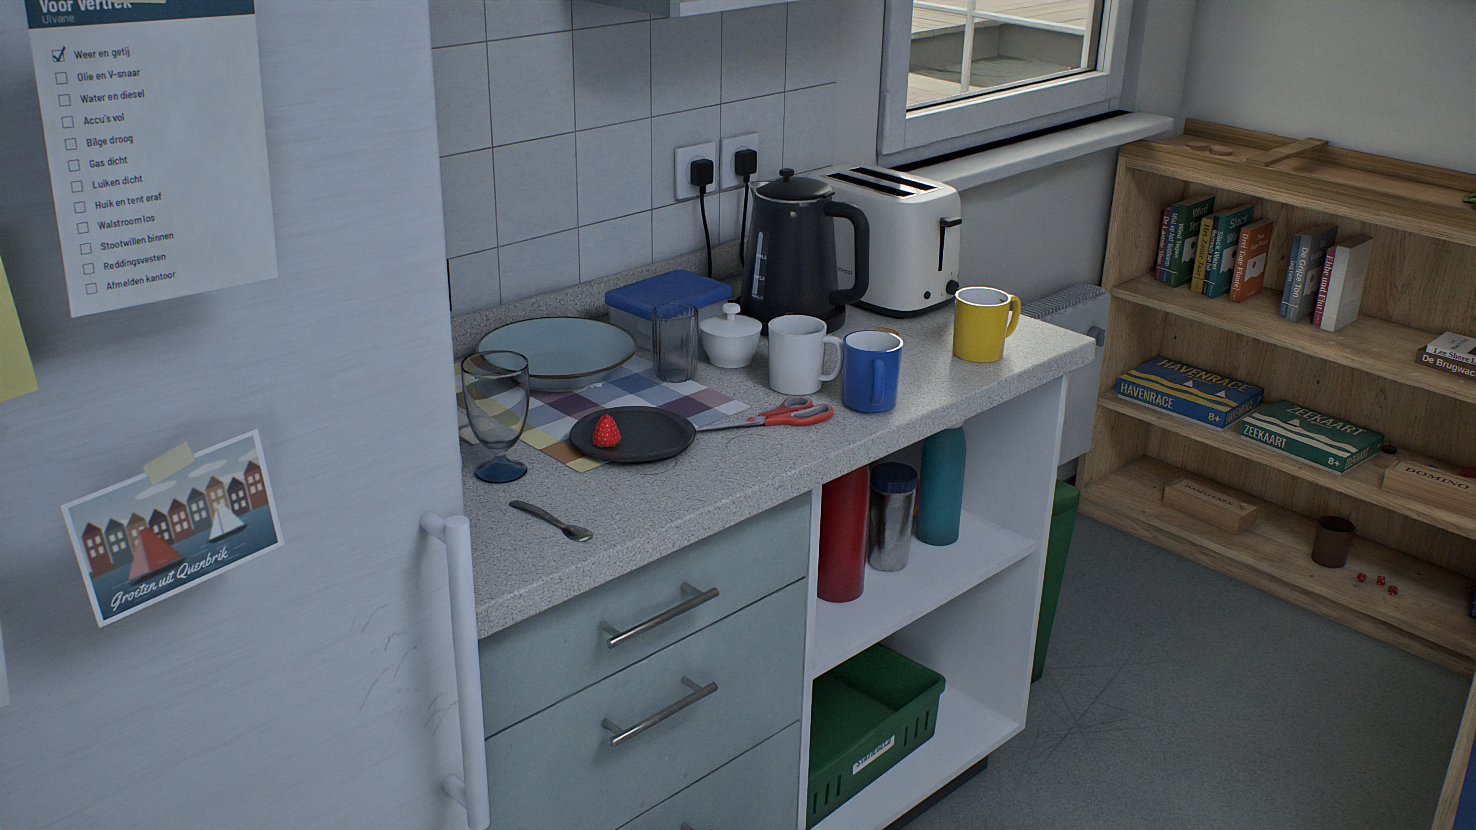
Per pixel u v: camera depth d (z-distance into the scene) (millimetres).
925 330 2226
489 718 1591
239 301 1092
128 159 937
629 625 1708
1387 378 3173
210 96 963
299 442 1169
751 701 1934
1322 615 3150
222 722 1202
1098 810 2547
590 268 2229
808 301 2173
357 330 1174
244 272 1020
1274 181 2932
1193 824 2517
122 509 1012
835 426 1896
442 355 1243
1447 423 3103
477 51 1961
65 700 1094
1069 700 2846
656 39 2177
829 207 2138
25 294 978
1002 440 2379
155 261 972
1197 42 3291
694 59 2244
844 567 2171
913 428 1930
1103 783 2615
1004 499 2412
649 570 1702
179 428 1090
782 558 1881
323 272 1135
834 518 2137
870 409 1933
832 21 2438
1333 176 3022
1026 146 2916
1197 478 3578
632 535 1619
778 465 1787
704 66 2264
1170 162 3093
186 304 1062
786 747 2030
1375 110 3039
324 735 1283
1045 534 2375
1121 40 3121
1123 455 3619
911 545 2366
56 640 1074
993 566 2310
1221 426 3235
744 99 2349
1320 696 2875
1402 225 2766
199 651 1164
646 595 1713
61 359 1010
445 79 1939
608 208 2216
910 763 2427
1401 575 3162
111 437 1054
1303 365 3310
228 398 1111
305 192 1102
